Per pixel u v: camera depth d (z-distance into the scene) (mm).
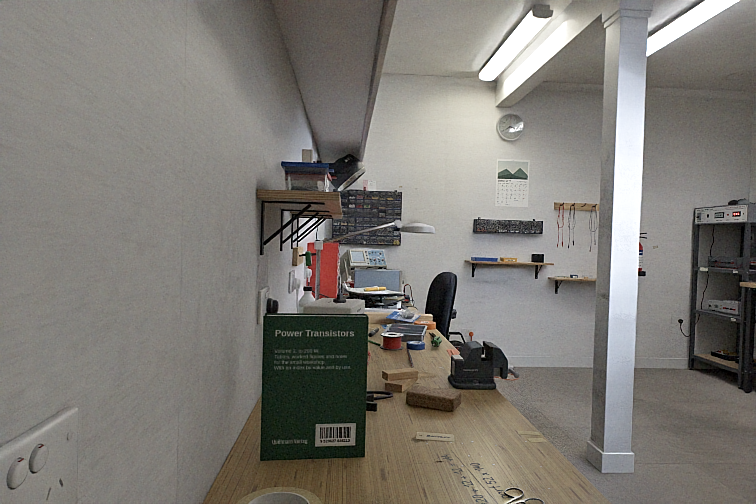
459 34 3553
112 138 403
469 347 1291
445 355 1626
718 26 3306
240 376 938
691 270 4717
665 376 4417
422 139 4513
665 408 3540
